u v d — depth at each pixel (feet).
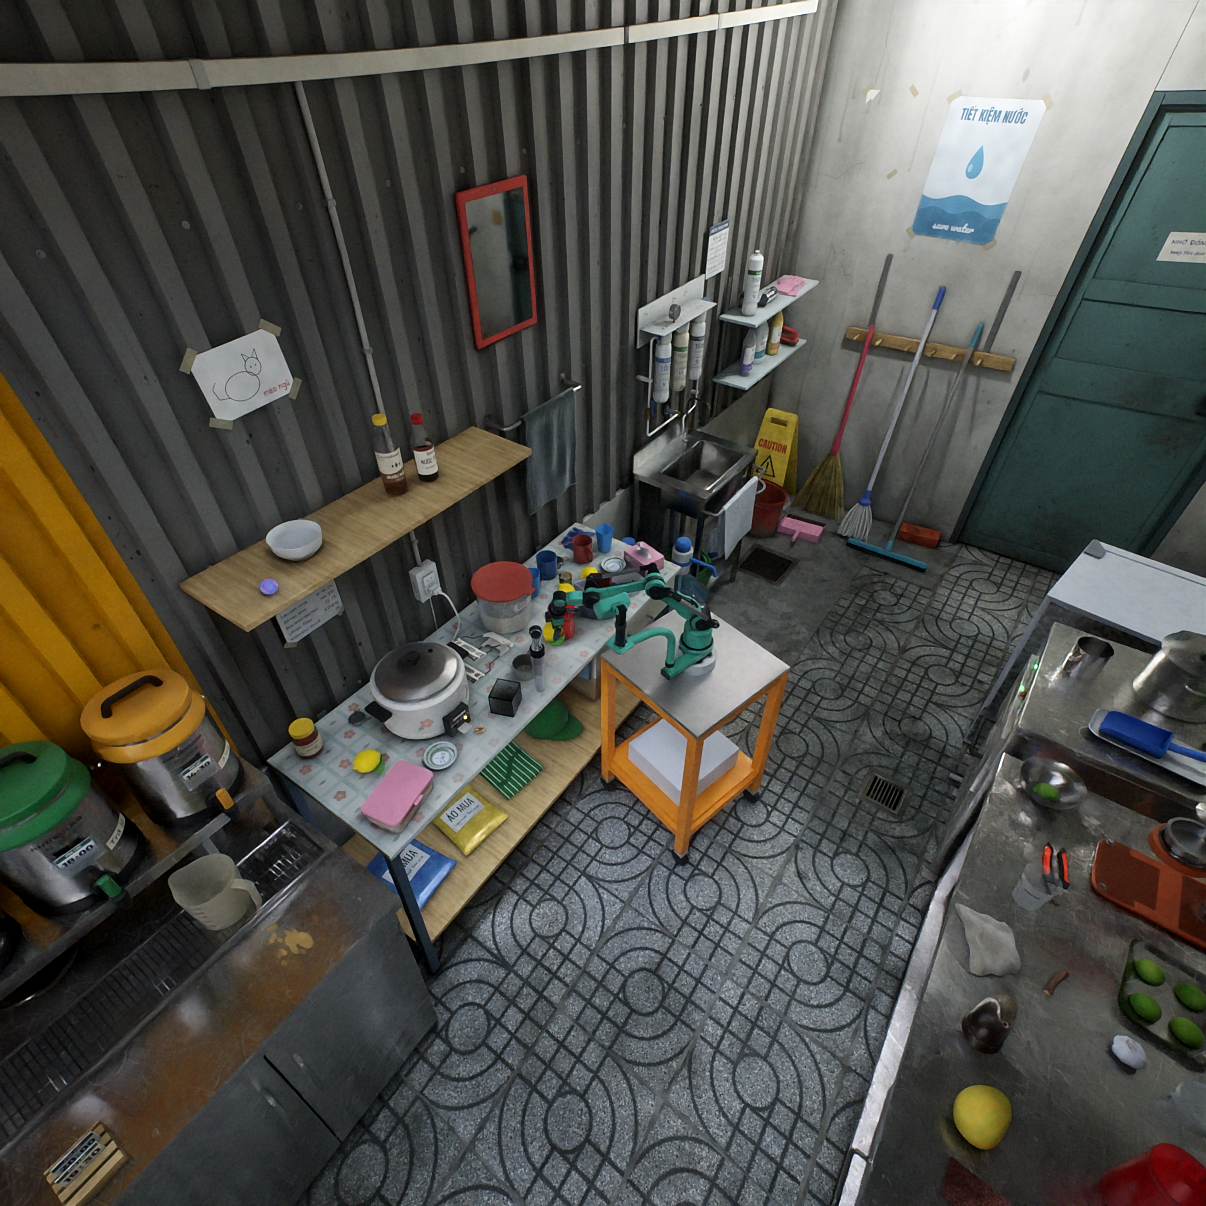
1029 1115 4.521
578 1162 6.581
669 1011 7.450
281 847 5.749
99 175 4.184
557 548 9.139
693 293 9.913
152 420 4.787
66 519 4.620
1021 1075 4.666
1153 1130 4.506
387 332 6.044
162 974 5.132
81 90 3.907
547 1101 6.901
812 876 8.534
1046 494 12.233
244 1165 5.293
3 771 4.414
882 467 13.504
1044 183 10.033
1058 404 11.413
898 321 11.959
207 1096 4.620
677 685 7.372
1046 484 12.146
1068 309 10.685
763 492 13.868
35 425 4.373
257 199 4.811
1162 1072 4.719
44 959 4.718
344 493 6.349
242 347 5.065
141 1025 4.865
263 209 4.858
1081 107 9.482
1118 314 10.424
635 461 10.352
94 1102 4.632
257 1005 4.979
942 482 13.003
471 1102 6.904
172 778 4.964
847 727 10.215
